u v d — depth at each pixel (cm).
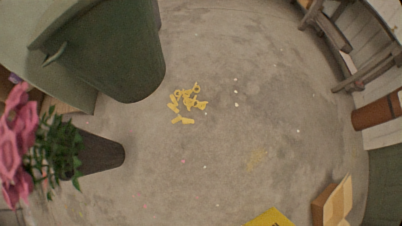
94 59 27.7
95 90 64.4
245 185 52.8
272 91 67.9
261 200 50.1
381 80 31.8
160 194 51.3
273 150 57.8
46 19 10.3
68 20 13.0
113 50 29.8
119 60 34.5
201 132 60.6
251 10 96.1
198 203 50.4
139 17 29.5
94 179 51.2
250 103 65.3
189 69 71.4
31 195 35.0
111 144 47.0
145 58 44.1
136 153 57.0
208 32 82.0
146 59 45.0
